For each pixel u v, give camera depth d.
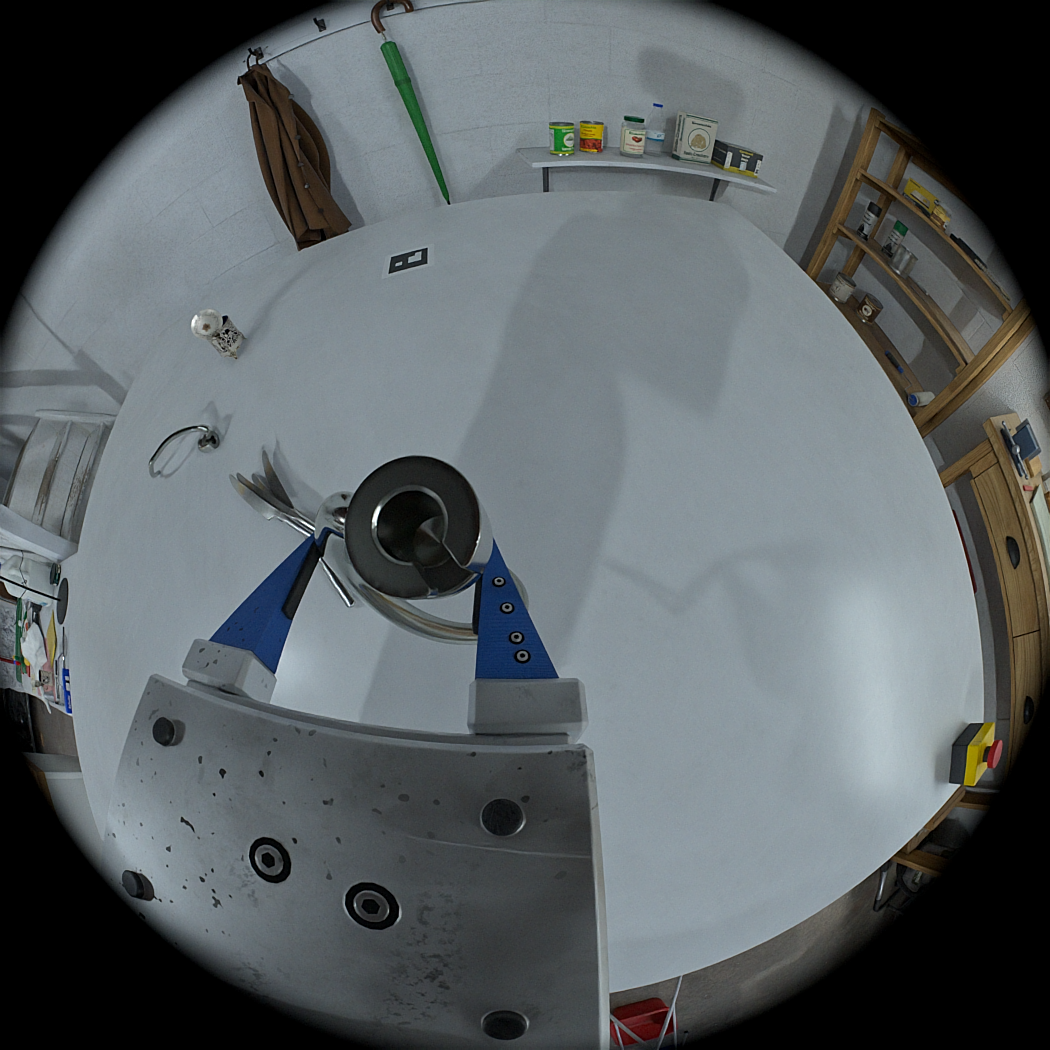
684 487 0.321
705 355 0.381
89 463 0.961
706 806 0.217
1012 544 0.319
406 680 0.276
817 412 0.346
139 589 0.318
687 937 0.156
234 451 0.379
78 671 0.267
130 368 0.954
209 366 0.465
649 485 0.324
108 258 0.459
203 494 0.361
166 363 0.511
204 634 0.294
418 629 0.138
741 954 0.515
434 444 0.354
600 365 0.379
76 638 0.290
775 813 0.202
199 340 0.513
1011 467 0.301
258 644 0.072
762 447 0.332
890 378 0.877
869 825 0.164
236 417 0.402
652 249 0.477
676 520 0.310
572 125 0.617
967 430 0.662
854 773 0.198
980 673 0.185
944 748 0.167
